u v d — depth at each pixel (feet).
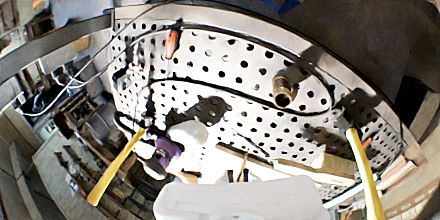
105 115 5.207
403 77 1.763
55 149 5.221
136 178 5.632
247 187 0.528
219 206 0.452
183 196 0.501
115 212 5.029
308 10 2.230
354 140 0.684
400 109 2.069
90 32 0.697
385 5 1.049
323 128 1.037
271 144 1.320
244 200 0.460
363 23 1.740
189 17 0.792
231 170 0.714
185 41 0.922
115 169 1.069
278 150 1.345
